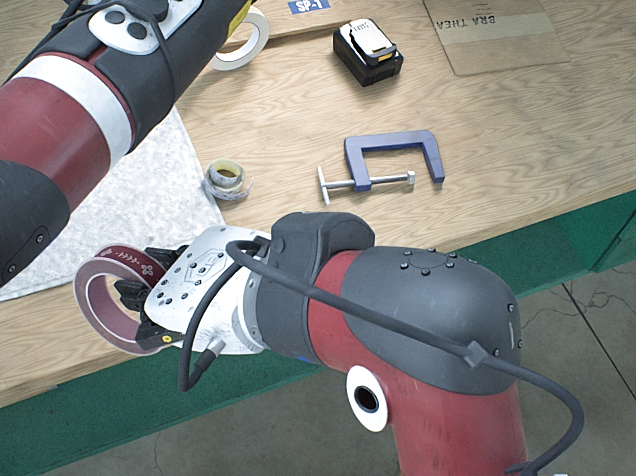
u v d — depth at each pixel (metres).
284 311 0.574
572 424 0.492
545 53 1.470
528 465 0.528
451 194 1.294
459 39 1.466
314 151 1.309
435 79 1.416
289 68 1.395
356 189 1.267
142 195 1.227
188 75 0.631
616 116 1.415
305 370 1.849
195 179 1.252
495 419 0.520
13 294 1.125
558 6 1.544
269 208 1.245
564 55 1.473
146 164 1.257
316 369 1.863
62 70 0.552
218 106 1.337
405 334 0.466
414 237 1.245
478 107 1.393
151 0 0.599
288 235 0.590
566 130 1.387
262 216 1.236
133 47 0.581
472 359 0.475
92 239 1.180
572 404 0.480
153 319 0.659
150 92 0.588
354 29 1.385
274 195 1.258
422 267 0.518
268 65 1.393
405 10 1.496
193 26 0.626
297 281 0.457
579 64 1.471
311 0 1.454
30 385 1.080
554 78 1.447
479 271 0.514
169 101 0.617
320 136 1.326
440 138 1.350
